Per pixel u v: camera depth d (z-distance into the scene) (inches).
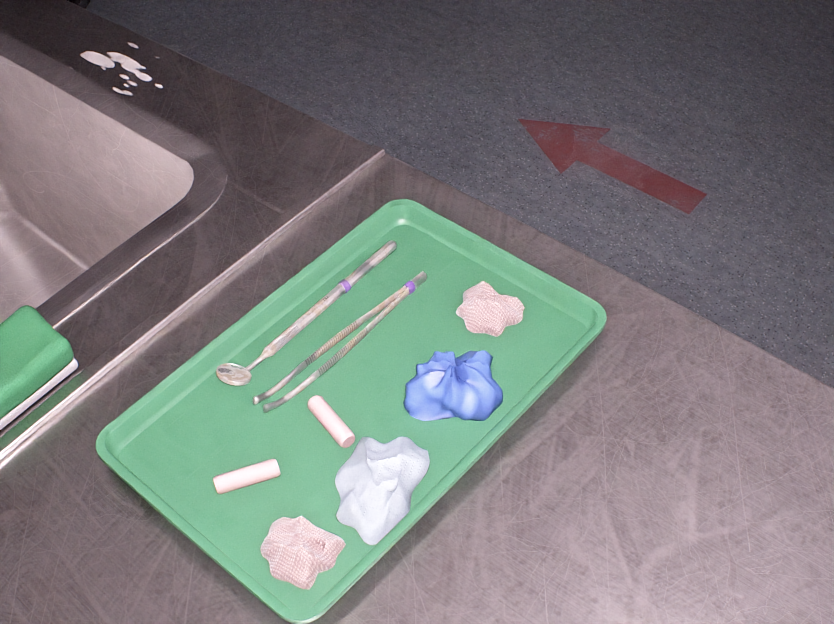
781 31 99.95
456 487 23.48
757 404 24.59
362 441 23.93
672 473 23.40
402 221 29.31
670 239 79.75
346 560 22.19
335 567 22.08
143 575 22.20
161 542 22.77
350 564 22.12
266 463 23.49
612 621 20.98
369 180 30.85
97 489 23.79
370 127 90.87
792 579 21.30
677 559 21.87
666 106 91.47
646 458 23.73
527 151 87.69
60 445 24.70
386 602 21.58
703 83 93.81
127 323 27.37
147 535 22.90
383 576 22.01
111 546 22.73
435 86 94.68
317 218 29.82
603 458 23.80
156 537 22.86
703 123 89.64
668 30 100.18
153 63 35.89
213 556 21.73
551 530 22.58
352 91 94.73
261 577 21.97
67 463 24.33
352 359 26.04
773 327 73.13
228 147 32.29
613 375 25.45
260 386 25.58
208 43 101.85
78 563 22.43
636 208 82.31
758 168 85.24
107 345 26.87
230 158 31.90
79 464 24.30
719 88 93.23
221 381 25.74
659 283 76.61
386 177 30.91
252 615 21.47
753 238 79.47
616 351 25.97
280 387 25.34
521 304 26.78
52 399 25.39
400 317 26.92
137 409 24.53
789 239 79.25
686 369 25.46
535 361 25.73
